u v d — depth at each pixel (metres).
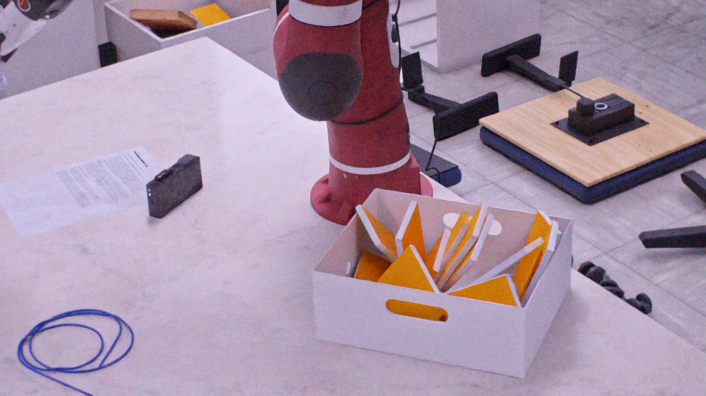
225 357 2.267
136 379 2.227
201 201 2.676
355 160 2.556
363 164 2.556
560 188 4.081
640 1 5.165
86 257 2.530
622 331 2.276
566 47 4.861
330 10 2.226
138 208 2.664
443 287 2.323
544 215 2.328
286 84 2.316
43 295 2.434
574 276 2.413
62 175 2.781
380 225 2.406
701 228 3.749
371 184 2.571
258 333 2.318
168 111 2.989
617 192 4.048
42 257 2.536
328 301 2.252
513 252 2.399
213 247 2.540
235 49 4.329
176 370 2.243
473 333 2.181
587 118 4.160
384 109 2.530
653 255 3.769
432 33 4.959
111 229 2.606
